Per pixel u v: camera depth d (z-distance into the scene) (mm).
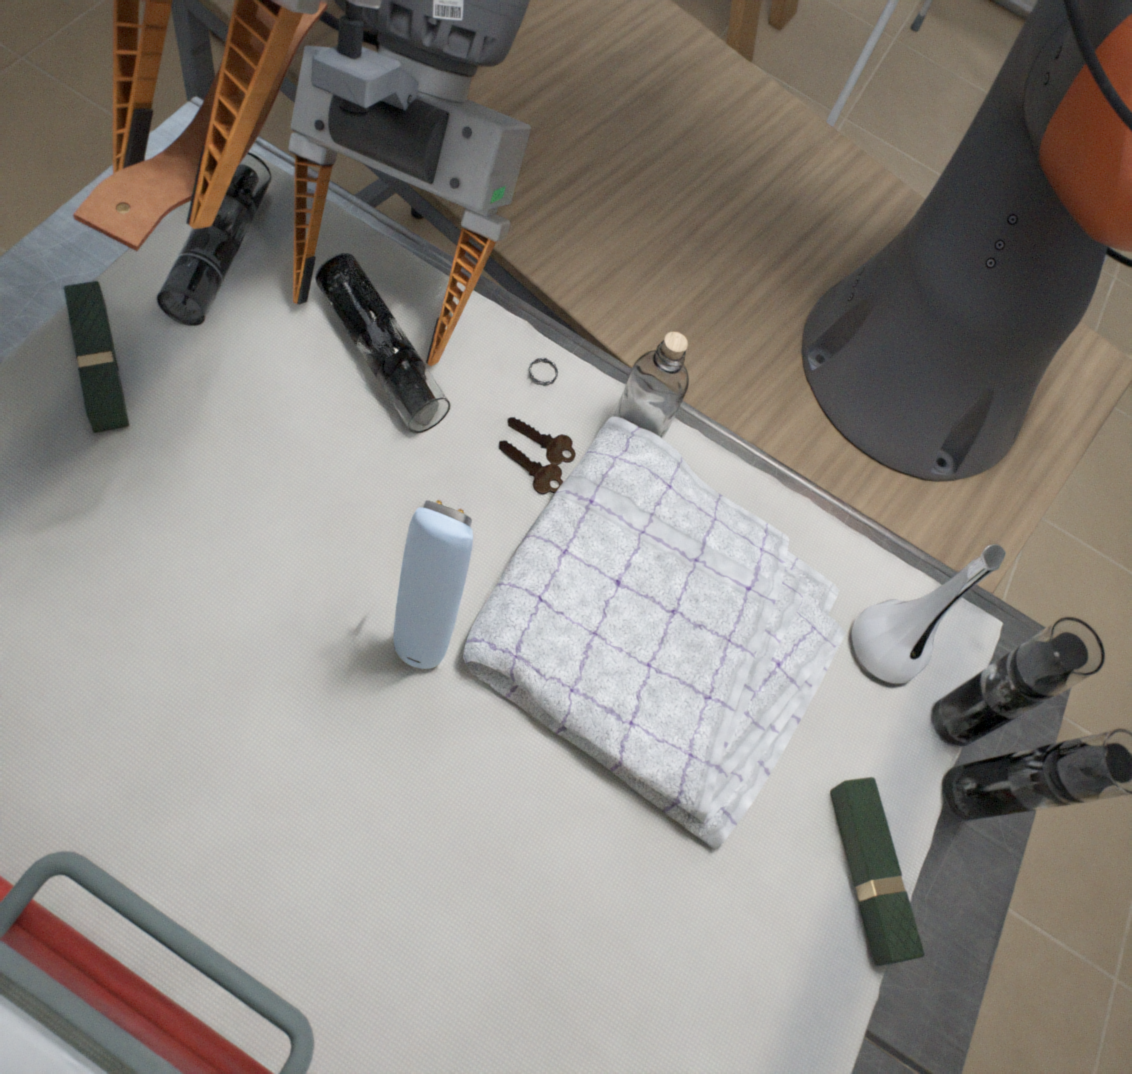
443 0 564
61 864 442
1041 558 1791
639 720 595
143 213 398
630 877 585
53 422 640
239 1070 472
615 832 595
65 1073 334
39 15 1896
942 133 2259
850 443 985
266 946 533
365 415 687
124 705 572
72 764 554
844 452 979
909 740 659
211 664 593
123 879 534
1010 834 645
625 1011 552
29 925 481
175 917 530
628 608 629
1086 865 1549
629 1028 550
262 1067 479
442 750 596
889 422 951
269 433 667
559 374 735
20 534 604
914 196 1162
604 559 641
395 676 609
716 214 1087
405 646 586
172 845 545
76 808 544
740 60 1208
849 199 1138
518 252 1010
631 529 652
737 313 1031
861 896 599
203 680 588
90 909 524
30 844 532
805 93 2228
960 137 2266
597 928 570
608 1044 544
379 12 577
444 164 615
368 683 605
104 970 479
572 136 1097
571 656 603
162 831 548
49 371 655
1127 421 1979
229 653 598
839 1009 575
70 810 543
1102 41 630
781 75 2240
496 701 615
